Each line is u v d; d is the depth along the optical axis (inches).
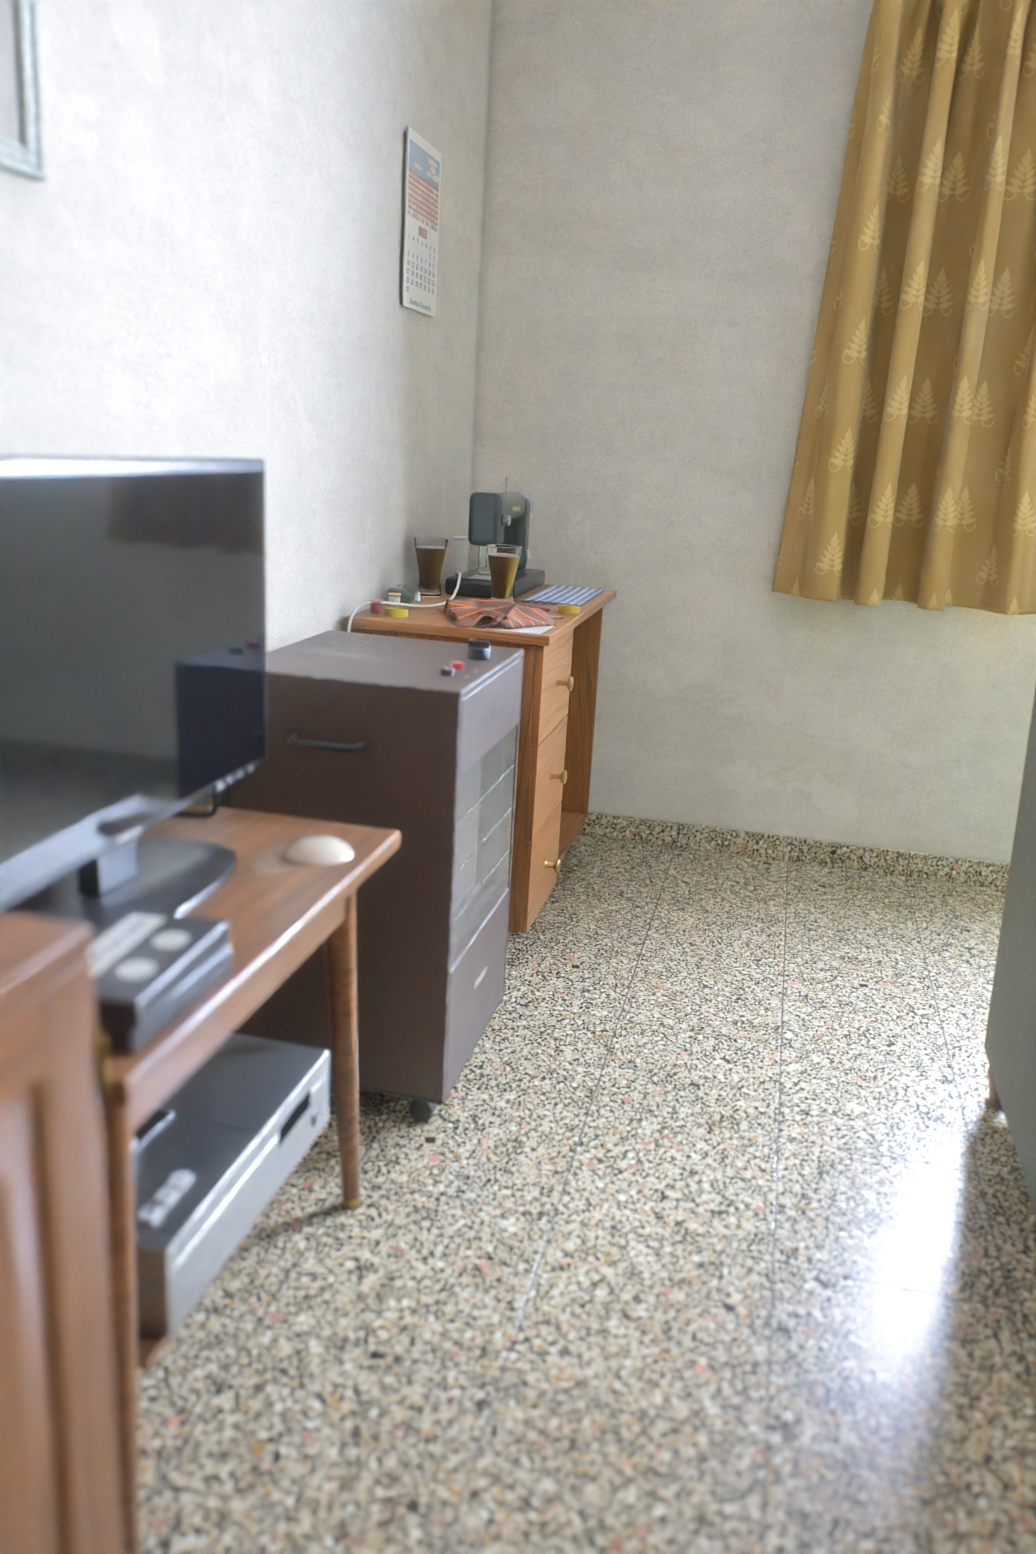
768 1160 75.65
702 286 119.11
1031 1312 63.30
